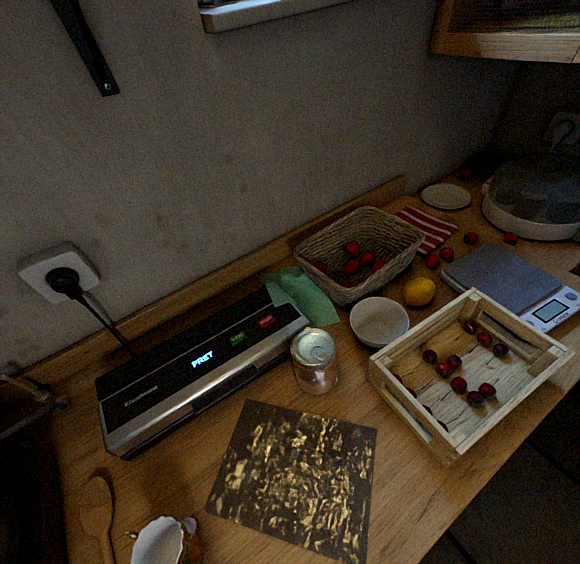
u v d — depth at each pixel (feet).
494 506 3.537
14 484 1.416
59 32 1.181
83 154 1.426
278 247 2.456
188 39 1.406
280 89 1.784
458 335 1.856
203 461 1.568
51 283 1.508
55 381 1.976
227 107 1.672
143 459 1.607
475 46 1.996
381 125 2.416
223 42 1.490
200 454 1.593
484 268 2.125
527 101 3.131
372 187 2.801
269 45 1.615
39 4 1.123
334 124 2.150
